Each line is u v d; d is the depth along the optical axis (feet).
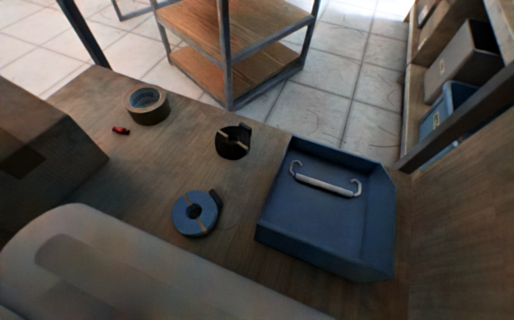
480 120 1.191
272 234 1.146
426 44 3.056
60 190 1.437
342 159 1.675
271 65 3.422
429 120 2.422
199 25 2.802
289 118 3.121
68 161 1.399
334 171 1.682
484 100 1.110
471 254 1.224
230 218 1.472
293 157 1.739
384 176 1.412
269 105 3.247
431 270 1.456
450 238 1.403
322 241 1.403
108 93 2.069
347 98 3.382
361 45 4.185
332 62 3.866
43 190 1.340
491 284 1.066
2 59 3.616
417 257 1.629
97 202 1.502
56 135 1.269
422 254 1.590
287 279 1.290
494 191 1.230
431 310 1.341
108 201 1.508
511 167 1.186
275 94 3.378
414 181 2.036
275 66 3.412
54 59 3.660
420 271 1.548
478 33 2.615
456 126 1.269
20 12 4.427
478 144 1.465
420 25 3.818
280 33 2.757
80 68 3.558
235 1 3.186
